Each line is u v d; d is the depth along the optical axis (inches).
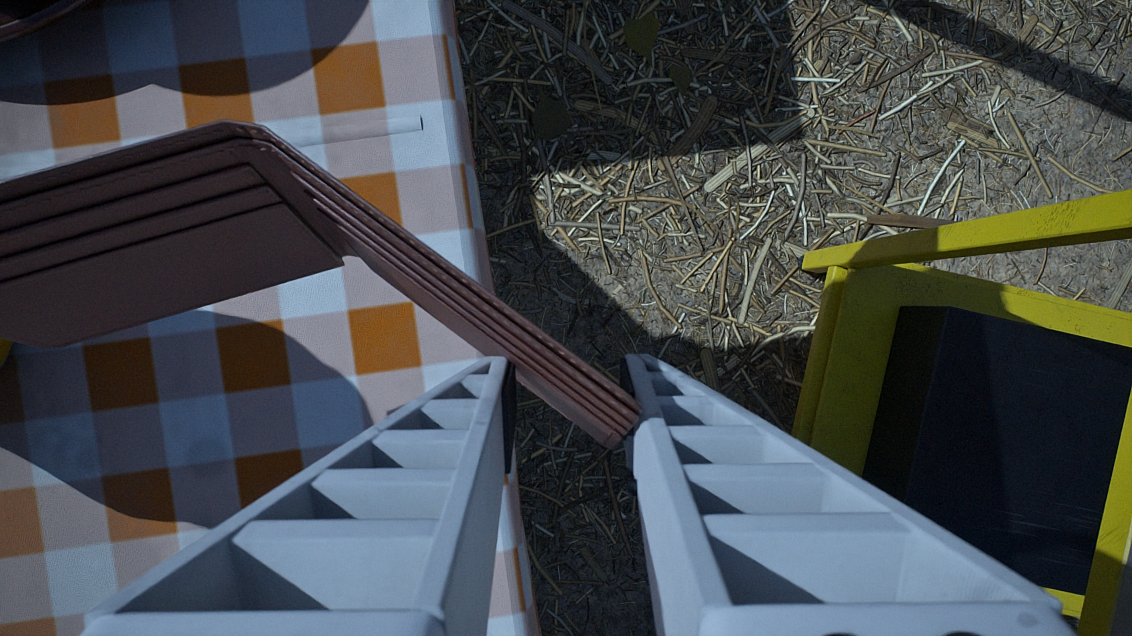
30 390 8.70
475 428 3.93
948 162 39.54
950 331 29.58
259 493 8.81
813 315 39.37
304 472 3.43
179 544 8.78
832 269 34.38
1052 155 39.73
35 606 8.73
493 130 38.68
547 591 39.02
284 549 2.89
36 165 8.66
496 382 4.70
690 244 39.10
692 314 39.14
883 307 33.52
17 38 7.95
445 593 2.49
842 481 3.26
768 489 3.35
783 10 39.15
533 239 38.81
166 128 8.73
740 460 3.84
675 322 39.11
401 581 2.94
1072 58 39.72
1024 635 2.25
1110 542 15.79
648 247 39.02
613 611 39.15
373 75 8.81
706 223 39.12
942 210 39.55
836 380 33.47
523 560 9.09
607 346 39.00
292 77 8.77
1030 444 29.74
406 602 2.98
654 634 39.24
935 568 2.76
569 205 38.86
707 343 39.18
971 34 39.52
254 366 8.79
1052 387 29.75
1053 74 39.69
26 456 8.71
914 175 39.48
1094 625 15.73
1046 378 29.74
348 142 8.80
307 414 8.82
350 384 8.83
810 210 39.31
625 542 39.13
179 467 8.77
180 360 8.76
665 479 3.30
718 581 2.52
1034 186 39.71
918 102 39.45
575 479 39.01
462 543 2.85
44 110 8.68
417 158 8.83
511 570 8.94
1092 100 39.78
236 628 2.33
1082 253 39.84
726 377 39.24
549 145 38.79
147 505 8.76
